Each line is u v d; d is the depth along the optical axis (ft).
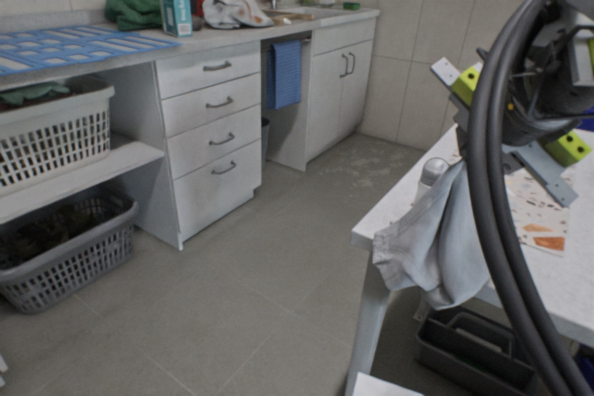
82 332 4.500
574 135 1.201
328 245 6.010
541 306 0.319
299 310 4.870
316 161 8.556
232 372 4.112
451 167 1.584
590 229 1.995
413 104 8.914
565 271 1.711
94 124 4.402
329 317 4.785
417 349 4.173
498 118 0.373
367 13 7.968
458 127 1.453
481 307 4.991
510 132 1.197
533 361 0.320
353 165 8.431
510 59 0.402
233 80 5.449
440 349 4.410
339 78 8.038
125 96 4.958
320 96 7.632
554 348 0.312
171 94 4.647
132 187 5.873
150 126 4.905
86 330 4.526
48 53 3.694
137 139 5.218
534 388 3.688
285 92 6.565
